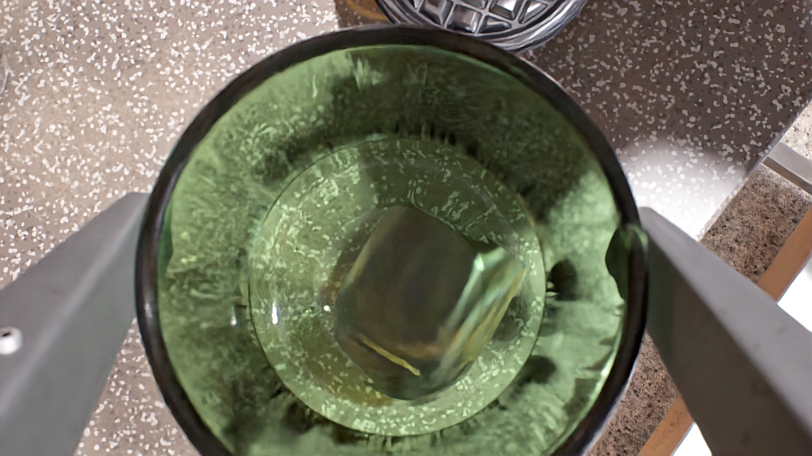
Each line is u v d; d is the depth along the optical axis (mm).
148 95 390
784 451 69
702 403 85
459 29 338
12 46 401
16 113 393
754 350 77
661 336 97
